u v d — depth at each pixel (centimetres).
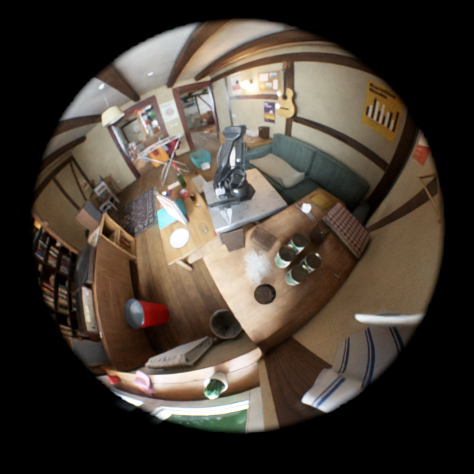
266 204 78.1
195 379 23.3
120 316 64.2
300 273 43.9
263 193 83.9
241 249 63.1
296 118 127.0
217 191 48.2
